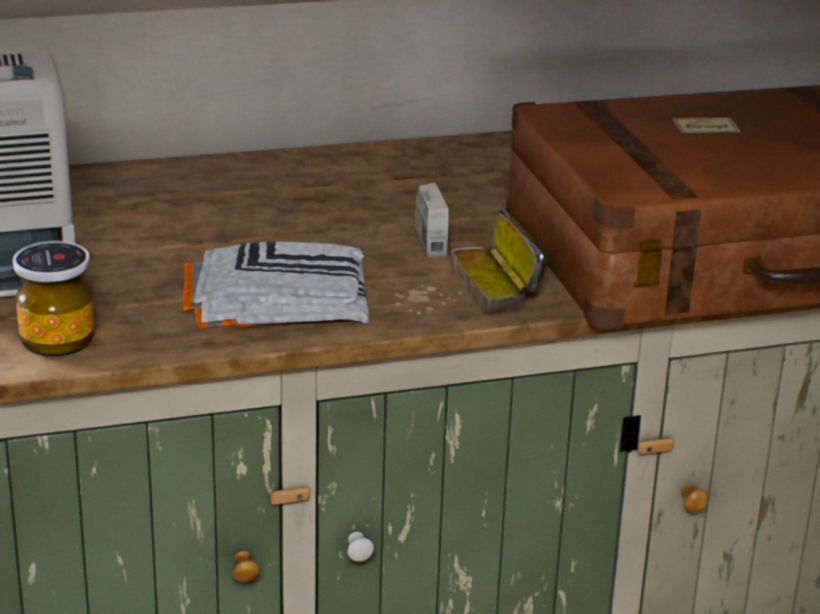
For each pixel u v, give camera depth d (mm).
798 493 2153
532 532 2056
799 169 1936
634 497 2077
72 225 1886
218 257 1959
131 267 1991
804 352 2048
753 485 2125
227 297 1876
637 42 2442
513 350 1924
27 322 1769
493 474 1997
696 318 1952
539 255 1889
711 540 2147
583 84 2448
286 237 2081
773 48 2513
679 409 2033
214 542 1926
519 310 1921
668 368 2006
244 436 1872
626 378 1988
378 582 2022
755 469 2113
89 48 2212
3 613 1888
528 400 1962
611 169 1918
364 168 2292
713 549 2155
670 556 2140
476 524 2025
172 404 1827
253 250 1957
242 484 1901
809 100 2146
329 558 1984
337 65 2324
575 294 1935
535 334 1897
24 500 1828
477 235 2104
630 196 1849
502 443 1980
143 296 1923
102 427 1819
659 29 2443
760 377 2046
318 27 2290
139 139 2290
